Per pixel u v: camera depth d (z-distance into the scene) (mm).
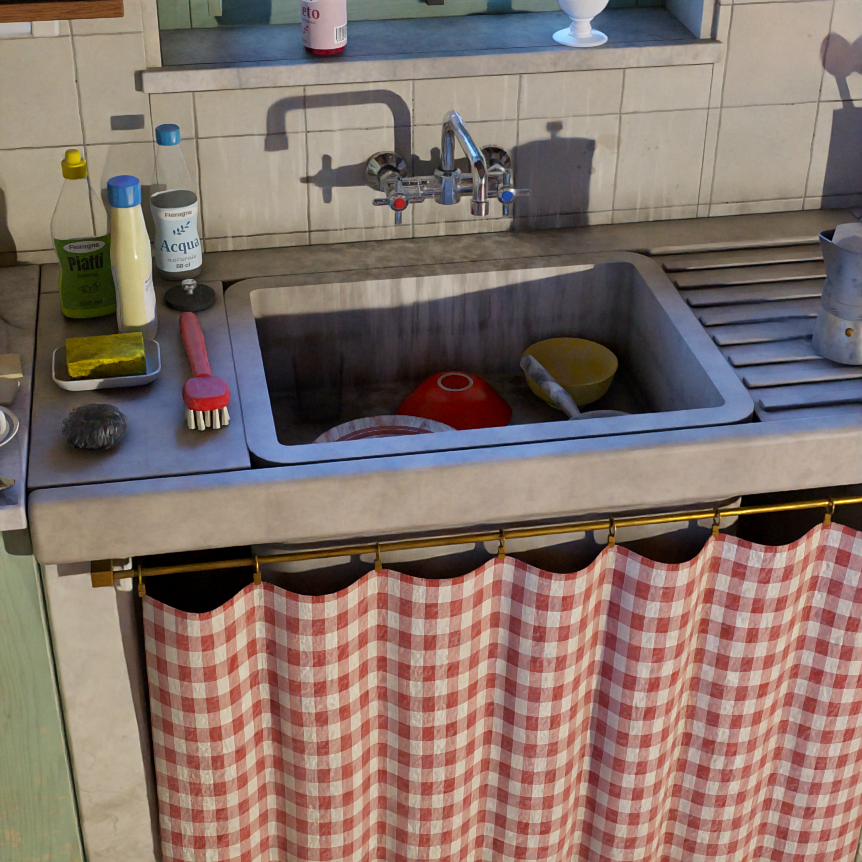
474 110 2151
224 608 1753
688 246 2222
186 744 1871
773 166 2283
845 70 2222
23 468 1716
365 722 1933
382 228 2221
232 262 2161
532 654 1886
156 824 1995
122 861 2017
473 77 2125
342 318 2141
